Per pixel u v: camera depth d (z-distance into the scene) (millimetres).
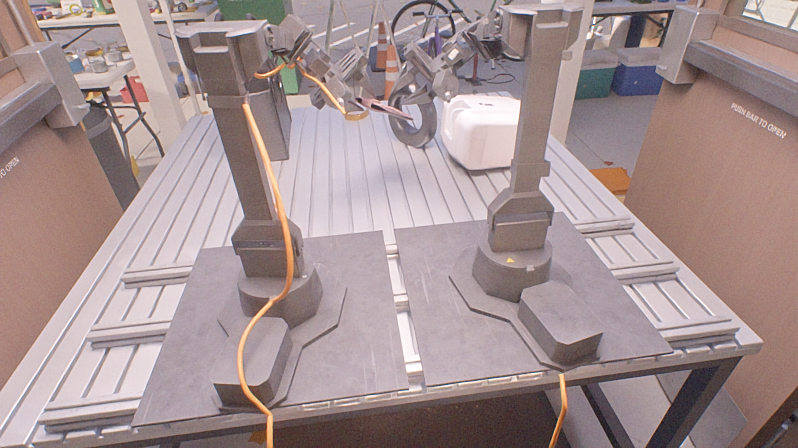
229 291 775
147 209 1075
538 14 539
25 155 996
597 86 3573
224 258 852
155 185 1173
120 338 724
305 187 1138
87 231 1204
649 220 1479
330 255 849
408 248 859
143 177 2748
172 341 686
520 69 4366
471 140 1086
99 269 892
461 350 655
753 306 1036
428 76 913
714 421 1176
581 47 2287
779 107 872
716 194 1154
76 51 2478
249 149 554
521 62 4567
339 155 1285
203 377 630
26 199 975
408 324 746
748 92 952
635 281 805
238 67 496
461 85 4018
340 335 686
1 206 895
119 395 617
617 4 3138
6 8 1012
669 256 869
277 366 597
